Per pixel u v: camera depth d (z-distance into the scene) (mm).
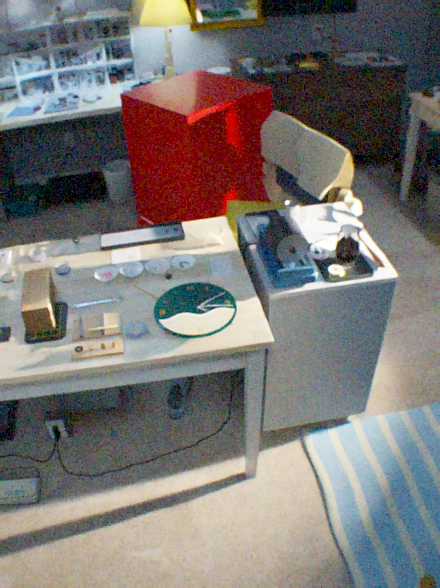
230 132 2699
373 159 3998
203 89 2789
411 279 2793
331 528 1748
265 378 1878
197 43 3586
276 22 3535
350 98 3461
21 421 2279
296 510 1828
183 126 2538
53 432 2108
